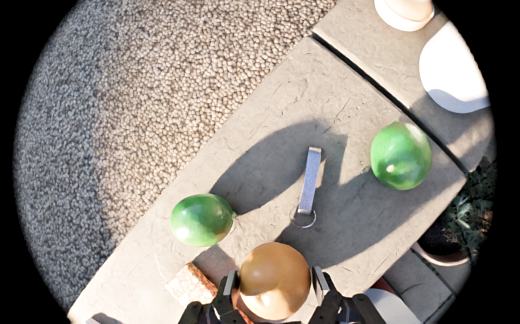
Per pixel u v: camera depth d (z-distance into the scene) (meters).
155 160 0.750
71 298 0.809
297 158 0.231
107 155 0.780
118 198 0.770
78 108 0.806
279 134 0.234
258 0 0.707
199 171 0.246
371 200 0.219
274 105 0.235
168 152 0.743
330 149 0.226
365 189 0.220
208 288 0.227
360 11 0.223
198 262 0.245
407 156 0.166
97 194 0.784
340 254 0.223
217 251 0.242
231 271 0.192
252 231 0.236
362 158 0.221
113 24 0.791
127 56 0.776
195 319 0.133
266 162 0.235
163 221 0.251
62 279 0.816
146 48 0.764
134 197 0.760
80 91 0.806
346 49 0.225
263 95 0.237
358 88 0.223
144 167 0.756
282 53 0.693
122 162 0.769
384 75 0.219
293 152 0.231
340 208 0.224
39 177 0.837
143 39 0.767
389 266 0.216
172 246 0.249
